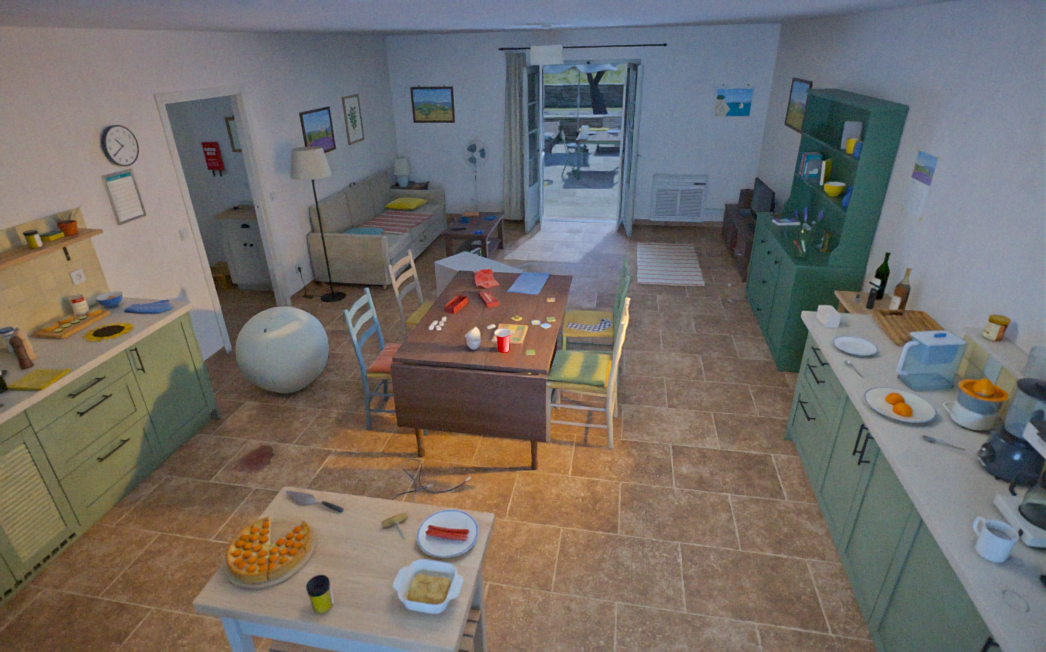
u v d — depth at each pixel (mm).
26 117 3150
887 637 2221
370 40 7193
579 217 8441
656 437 3711
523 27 5671
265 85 5188
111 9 2110
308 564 1788
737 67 6970
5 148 3054
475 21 3987
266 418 4010
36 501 2758
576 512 3135
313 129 6000
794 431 3475
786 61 6368
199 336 4565
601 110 18530
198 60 4370
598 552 2885
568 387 3472
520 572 2788
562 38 7204
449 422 3301
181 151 6044
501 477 3404
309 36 5839
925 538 2002
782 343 4305
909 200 3418
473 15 3199
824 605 2585
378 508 1998
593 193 9765
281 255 5598
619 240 7416
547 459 3541
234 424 3955
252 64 4992
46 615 2637
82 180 3498
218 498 3302
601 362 3632
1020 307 2420
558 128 14990
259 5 2110
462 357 3215
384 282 6009
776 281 4528
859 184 3726
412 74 7752
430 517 1928
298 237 5872
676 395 4145
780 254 4456
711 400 4076
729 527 3012
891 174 3674
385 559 1798
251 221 5722
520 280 4238
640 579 2734
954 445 2182
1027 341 2366
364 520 1949
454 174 8250
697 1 2542
